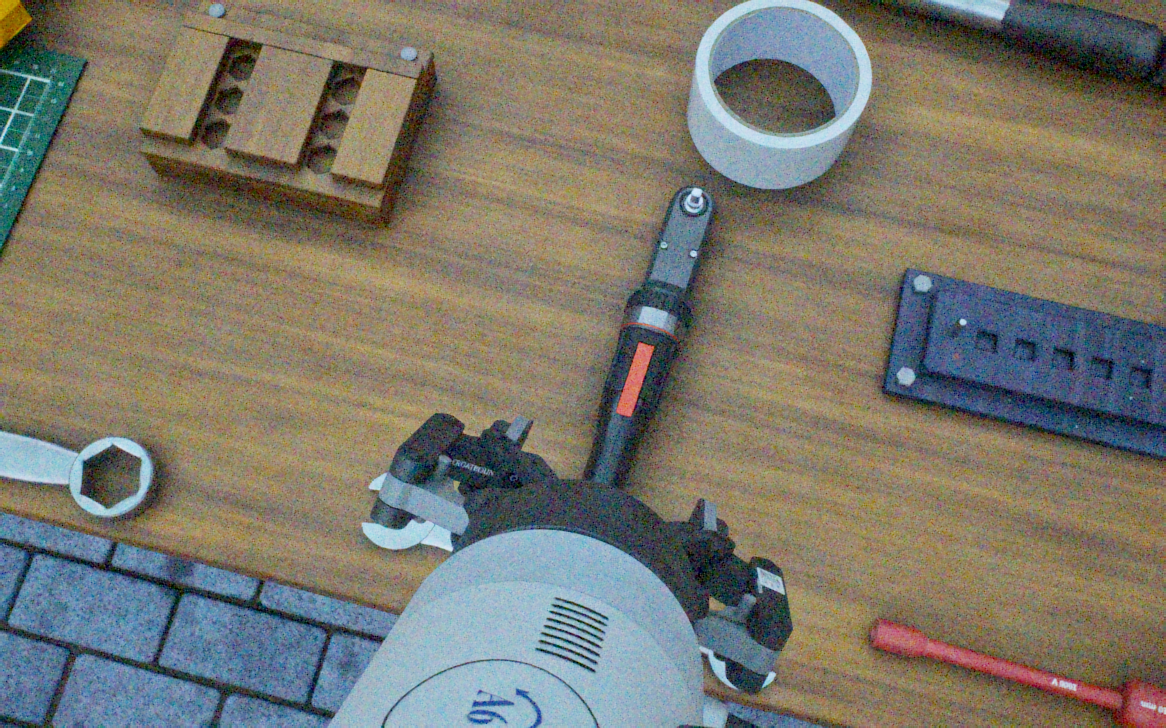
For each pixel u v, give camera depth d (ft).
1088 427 2.134
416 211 2.290
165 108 2.209
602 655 0.730
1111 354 2.138
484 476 1.344
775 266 2.258
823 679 2.016
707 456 2.139
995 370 2.127
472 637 0.721
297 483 2.118
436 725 0.611
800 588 2.065
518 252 2.264
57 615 4.774
